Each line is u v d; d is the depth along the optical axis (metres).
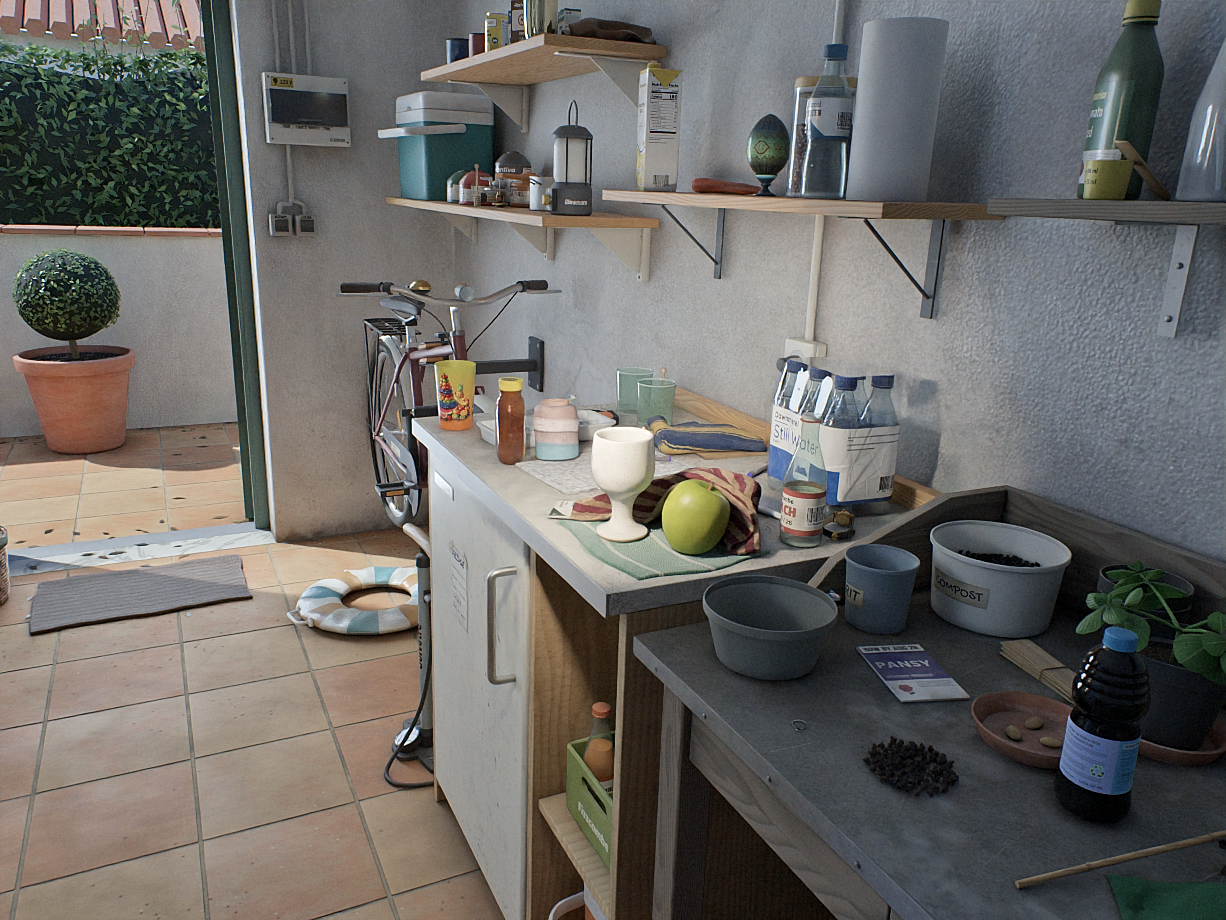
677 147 1.840
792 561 1.255
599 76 2.394
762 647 1.007
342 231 3.457
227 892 1.892
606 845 1.395
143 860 1.973
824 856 0.892
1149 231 1.139
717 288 1.999
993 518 1.313
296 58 3.247
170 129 5.547
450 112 2.915
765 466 1.649
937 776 0.874
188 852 1.998
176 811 2.122
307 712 2.517
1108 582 1.074
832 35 1.602
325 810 2.138
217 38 3.286
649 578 1.184
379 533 3.780
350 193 3.436
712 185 1.733
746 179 1.862
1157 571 0.962
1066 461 1.268
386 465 3.761
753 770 0.908
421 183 2.988
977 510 1.295
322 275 3.467
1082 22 1.192
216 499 4.110
